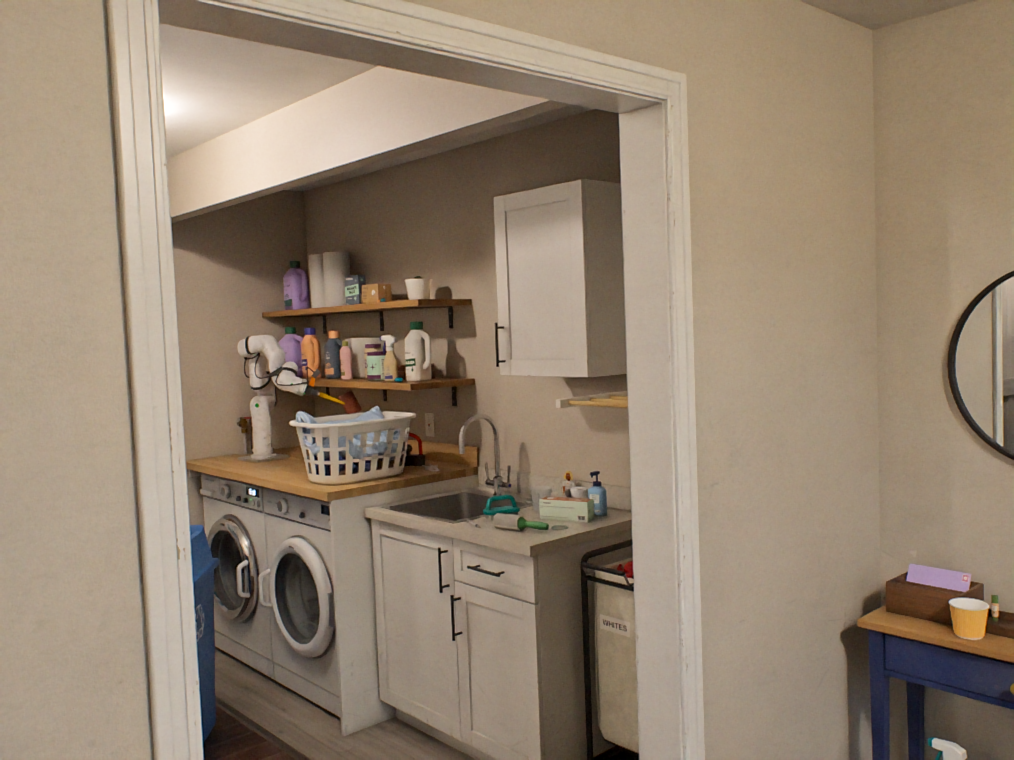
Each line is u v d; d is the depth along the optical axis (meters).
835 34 2.442
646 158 1.995
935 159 2.475
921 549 2.577
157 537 1.219
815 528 2.417
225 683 4.208
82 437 1.168
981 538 2.452
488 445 3.997
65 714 1.160
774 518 2.280
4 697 1.112
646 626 2.088
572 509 3.235
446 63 1.602
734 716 2.176
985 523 2.441
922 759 2.569
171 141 3.664
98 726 1.188
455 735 3.321
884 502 2.650
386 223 4.473
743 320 2.172
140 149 1.200
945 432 2.504
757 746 2.246
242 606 4.252
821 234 2.411
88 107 1.166
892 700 2.673
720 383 2.113
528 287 3.281
